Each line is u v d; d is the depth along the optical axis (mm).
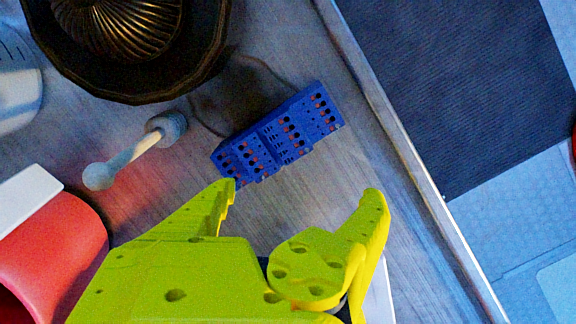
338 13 231
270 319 79
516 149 1152
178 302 82
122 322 79
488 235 1242
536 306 1322
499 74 1087
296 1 240
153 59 190
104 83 194
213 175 274
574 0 1032
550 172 1177
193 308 81
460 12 1039
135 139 266
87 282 243
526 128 1133
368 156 269
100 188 159
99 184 158
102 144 268
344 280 89
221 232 288
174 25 179
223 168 232
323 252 99
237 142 216
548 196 1201
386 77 1091
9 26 245
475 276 284
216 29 185
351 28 1053
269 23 244
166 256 95
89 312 89
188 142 267
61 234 232
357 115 261
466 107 1116
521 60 1075
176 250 97
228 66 252
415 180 262
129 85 194
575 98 1106
